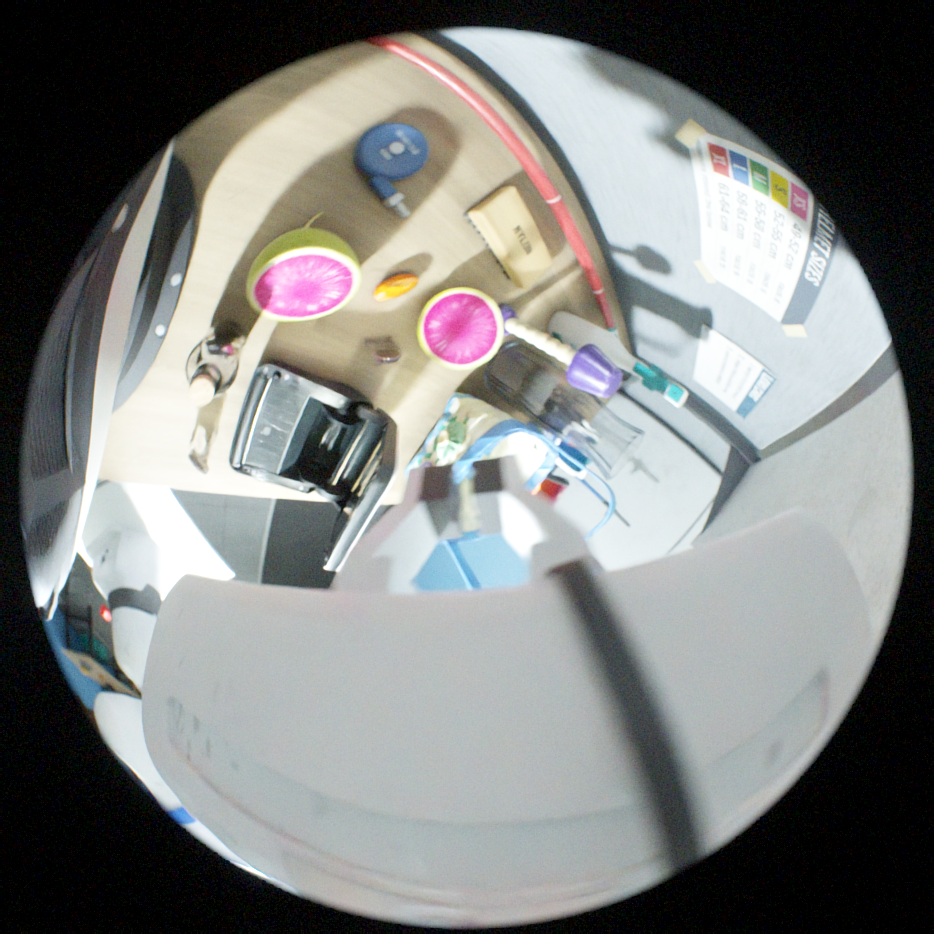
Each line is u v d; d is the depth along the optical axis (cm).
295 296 13.7
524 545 7.2
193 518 90.3
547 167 16.0
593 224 25.6
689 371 43.3
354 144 8.4
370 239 16.2
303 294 13.9
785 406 21.2
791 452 19.9
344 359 22.9
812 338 8.8
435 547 144.1
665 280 26.2
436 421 36.0
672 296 28.2
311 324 18.7
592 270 27.4
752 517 24.3
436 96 6.2
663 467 83.3
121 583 15.1
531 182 17.3
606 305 34.1
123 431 10.4
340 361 22.8
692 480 76.0
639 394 84.5
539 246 21.3
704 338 29.5
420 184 14.0
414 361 27.8
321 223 12.9
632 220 19.7
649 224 18.3
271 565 145.6
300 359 20.2
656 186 11.7
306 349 19.9
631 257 27.2
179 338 11.2
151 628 16.8
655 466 85.3
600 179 15.9
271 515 123.9
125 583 15.8
